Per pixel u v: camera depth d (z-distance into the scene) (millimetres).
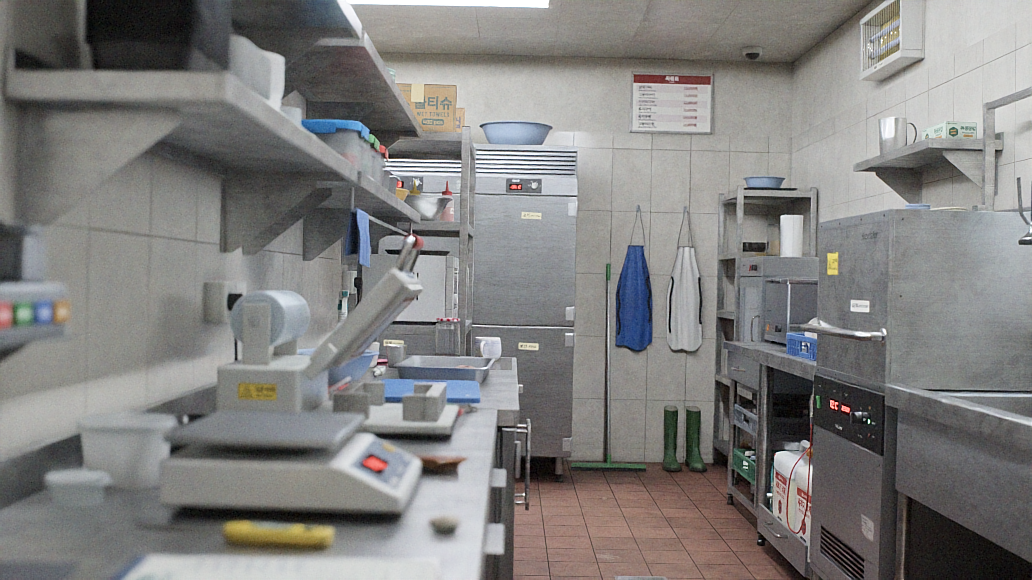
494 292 5500
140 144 1239
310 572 921
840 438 3159
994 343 2793
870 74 4594
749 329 5641
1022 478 2037
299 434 1186
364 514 1186
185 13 1234
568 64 6283
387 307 1763
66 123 1239
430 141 3934
